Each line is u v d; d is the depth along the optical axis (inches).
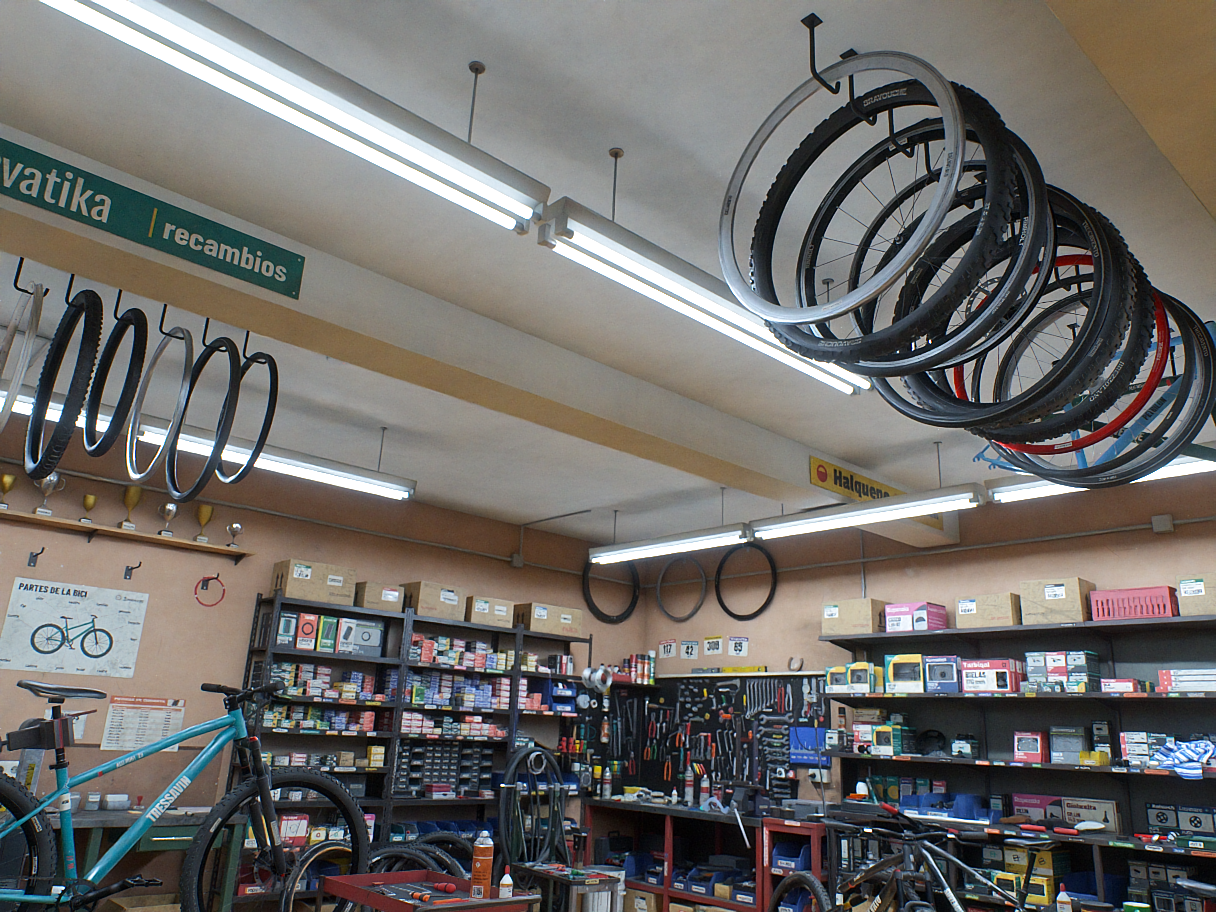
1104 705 202.58
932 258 109.17
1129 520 214.48
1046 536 227.01
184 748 214.70
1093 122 95.63
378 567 257.92
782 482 195.36
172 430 133.11
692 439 176.68
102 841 199.91
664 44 87.68
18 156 104.45
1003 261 123.41
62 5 66.32
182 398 133.17
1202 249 118.27
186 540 217.50
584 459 221.07
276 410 196.51
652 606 324.07
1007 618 216.70
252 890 207.66
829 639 251.08
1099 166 102.68
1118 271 92.15
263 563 235.80
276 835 132.95
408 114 81.70
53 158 106.98
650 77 92.15
